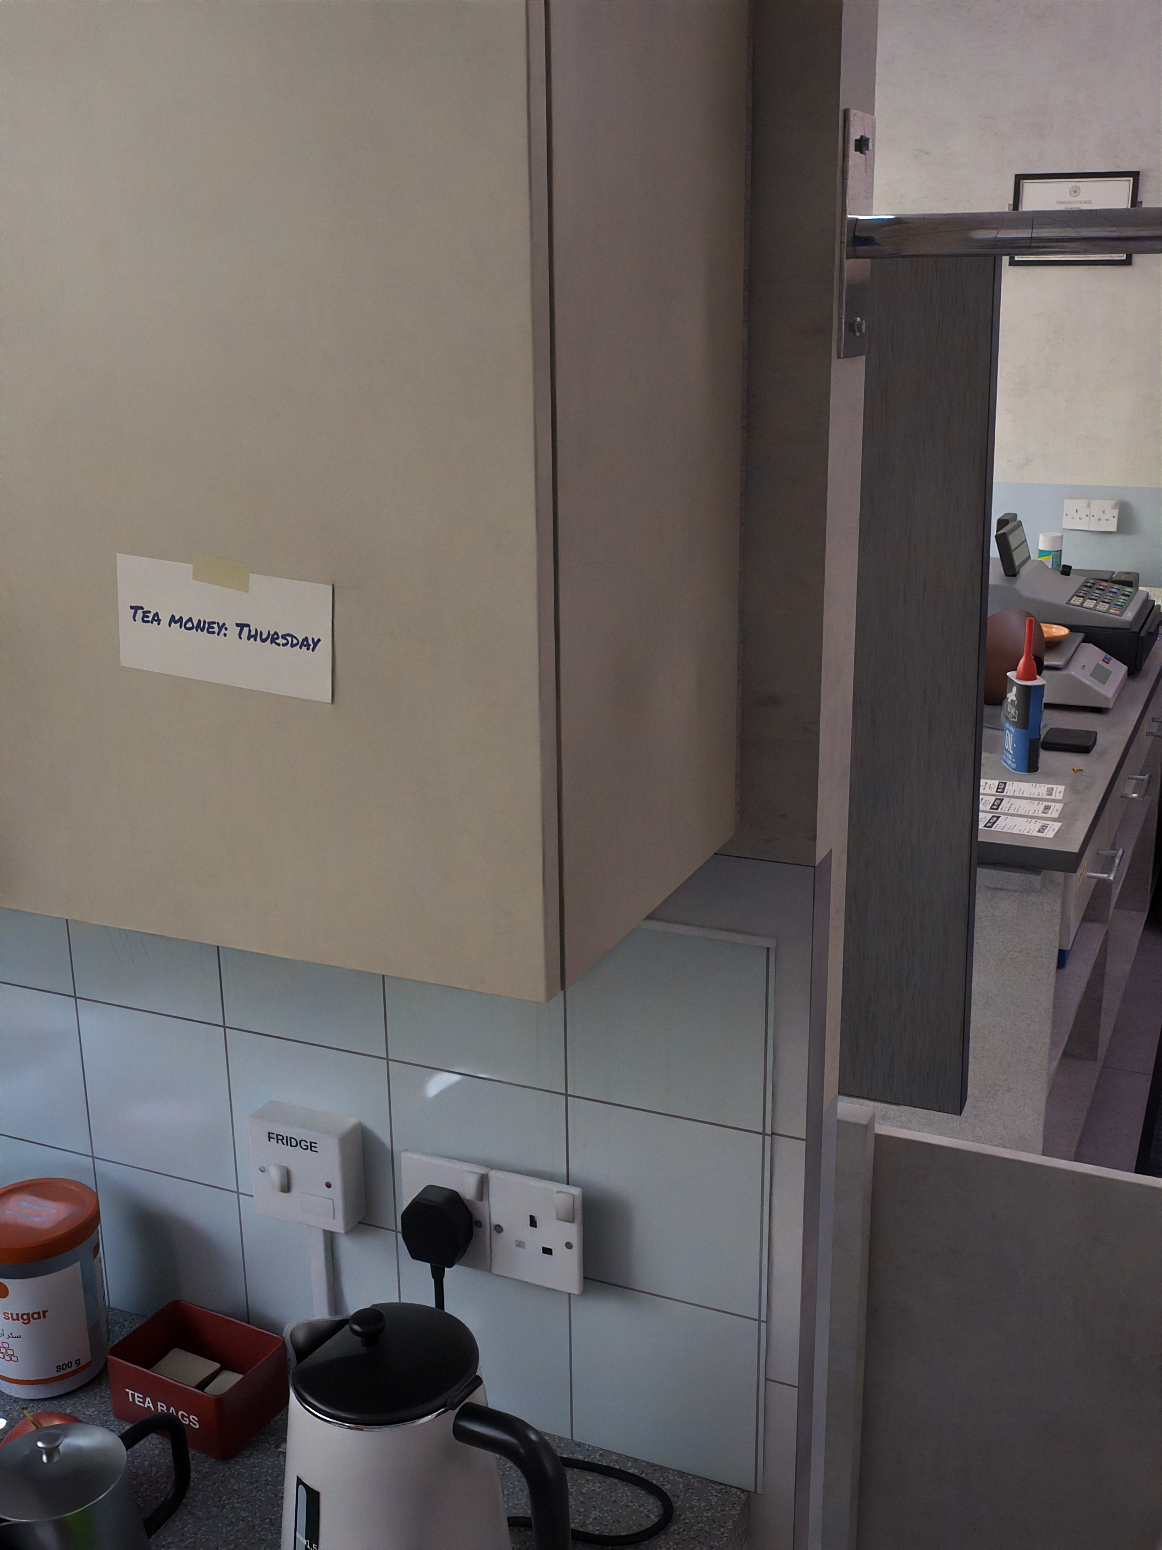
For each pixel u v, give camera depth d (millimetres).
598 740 838
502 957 819
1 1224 1315
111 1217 1422
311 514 794
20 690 901
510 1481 1237
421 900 830
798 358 982
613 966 1147
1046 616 3652
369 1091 1267
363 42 718
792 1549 1225
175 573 836
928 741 1595
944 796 1609
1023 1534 1903
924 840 1635
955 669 1557
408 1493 991
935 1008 1701
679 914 1118
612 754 857
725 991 1116
